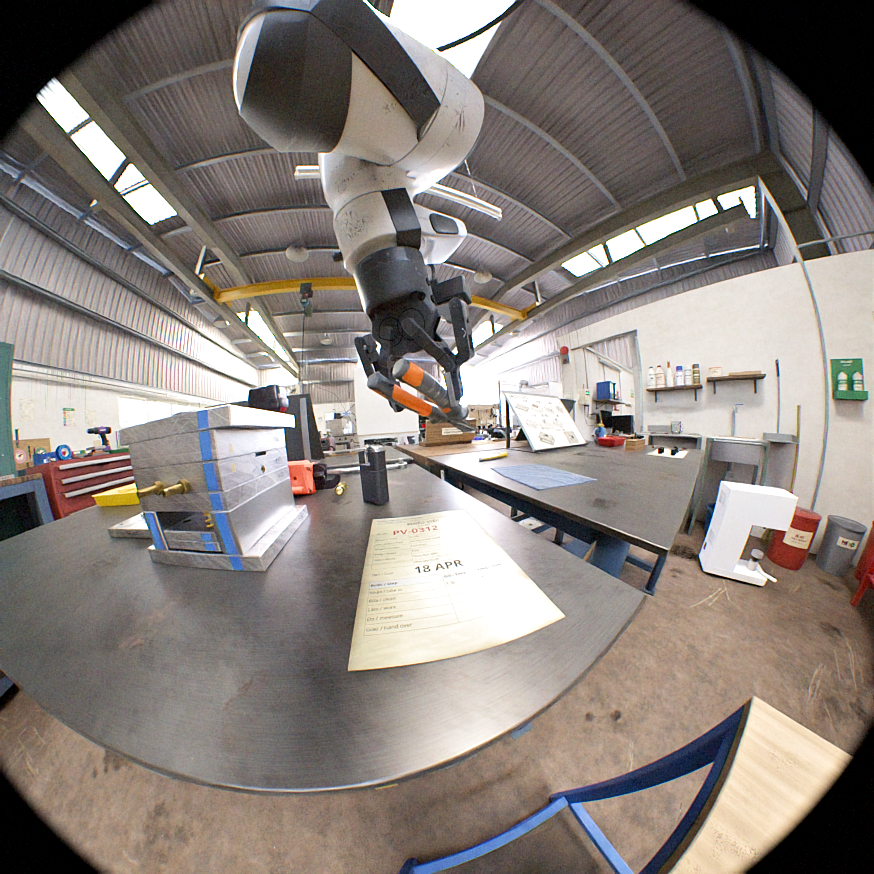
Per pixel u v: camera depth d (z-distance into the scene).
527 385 7.485
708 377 0.716
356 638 0.096
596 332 1.777
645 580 0.673
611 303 3.443
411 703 0.058
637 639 0.410
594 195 1.233
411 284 0.140
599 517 0.180
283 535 0.203
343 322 5.973
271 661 0.069
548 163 1.008
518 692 0.057
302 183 1.363
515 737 0.257
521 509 0.351
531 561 0.161
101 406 1.049
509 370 8.338
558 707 0.309
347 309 5.278
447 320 0.161
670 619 0.399
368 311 0.164
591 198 1.310
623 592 0.095
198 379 3.707
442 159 0.066
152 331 1.894
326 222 2.318
